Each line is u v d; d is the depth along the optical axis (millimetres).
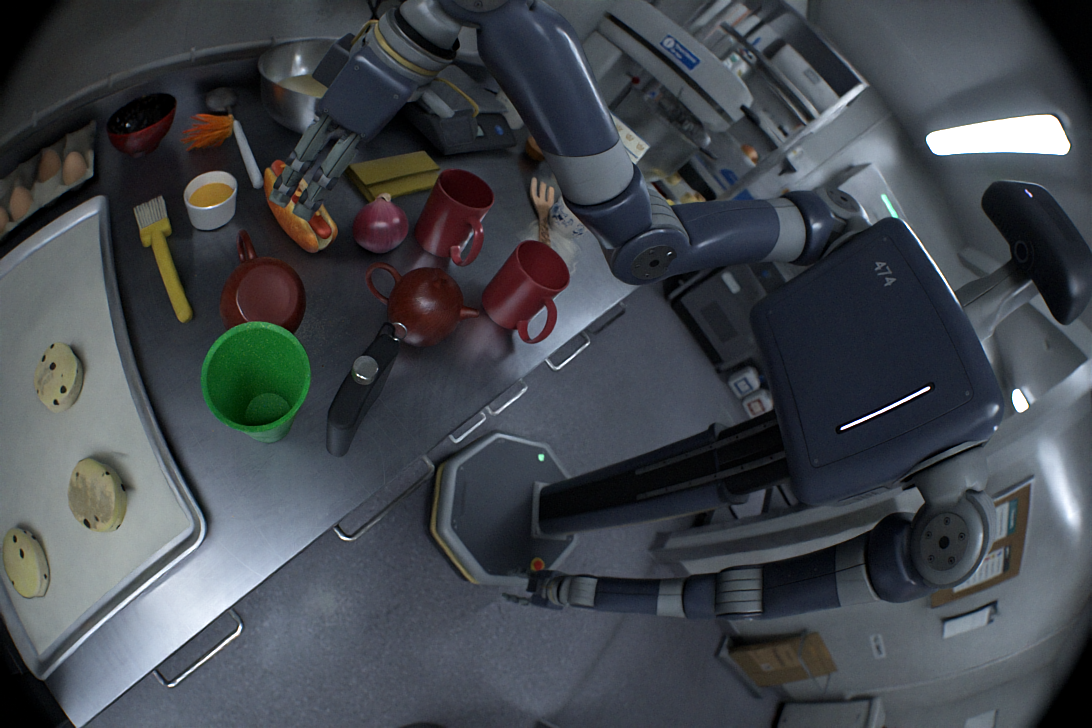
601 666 1202
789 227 371
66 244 156
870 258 301
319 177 238
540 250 472
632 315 2398
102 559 122
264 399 280
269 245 343
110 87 156
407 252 456
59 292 147
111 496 140
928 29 435
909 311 251
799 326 375
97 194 193
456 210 415
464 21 154
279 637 703
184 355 247
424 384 393
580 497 943
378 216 375
